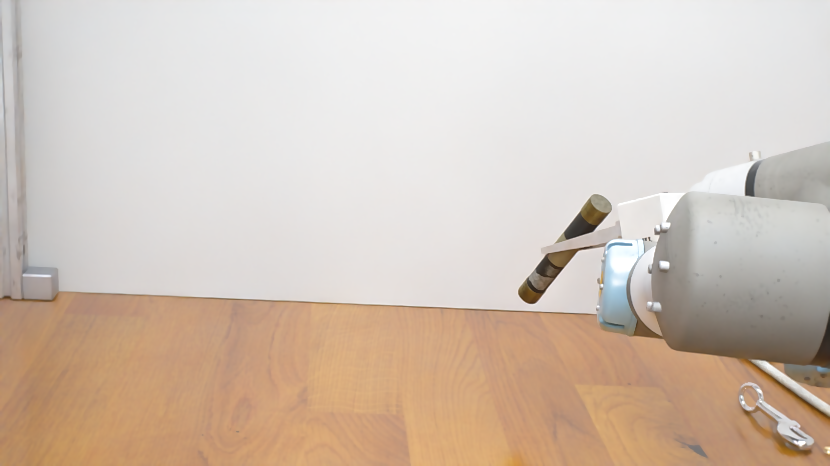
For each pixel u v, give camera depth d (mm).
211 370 970
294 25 1066
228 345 1026
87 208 1105
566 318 1159
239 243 1127
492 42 1084
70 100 1073
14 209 1070
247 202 1115
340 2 1063
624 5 1082
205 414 888
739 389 971
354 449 849
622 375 1025
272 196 1115
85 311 1082
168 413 885
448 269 1150
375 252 1140
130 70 1068
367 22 1070
